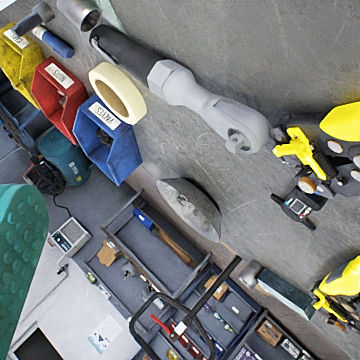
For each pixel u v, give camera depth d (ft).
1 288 0.287
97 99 2.373
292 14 0.799
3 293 0.289
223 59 1.100
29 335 18.996
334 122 0.824
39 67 2.504
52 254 20.376
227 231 2.348
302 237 1.564
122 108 2.015
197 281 19.431
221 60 1.111
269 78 1.004
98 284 19.563
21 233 0.319
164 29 1.228
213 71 1.185
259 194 1.585
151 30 1.296
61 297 19.343
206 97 1.177
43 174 17.954
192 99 1.197
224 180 1.774
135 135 2.382
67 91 2.409
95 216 21.263
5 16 2.755
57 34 2.123
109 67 1.793
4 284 0.289
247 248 2.281
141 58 1.317
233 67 1.090
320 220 1.345
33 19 1.883
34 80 2.565
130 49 1.362
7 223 0.304
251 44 0.963
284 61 0.916
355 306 1.483
